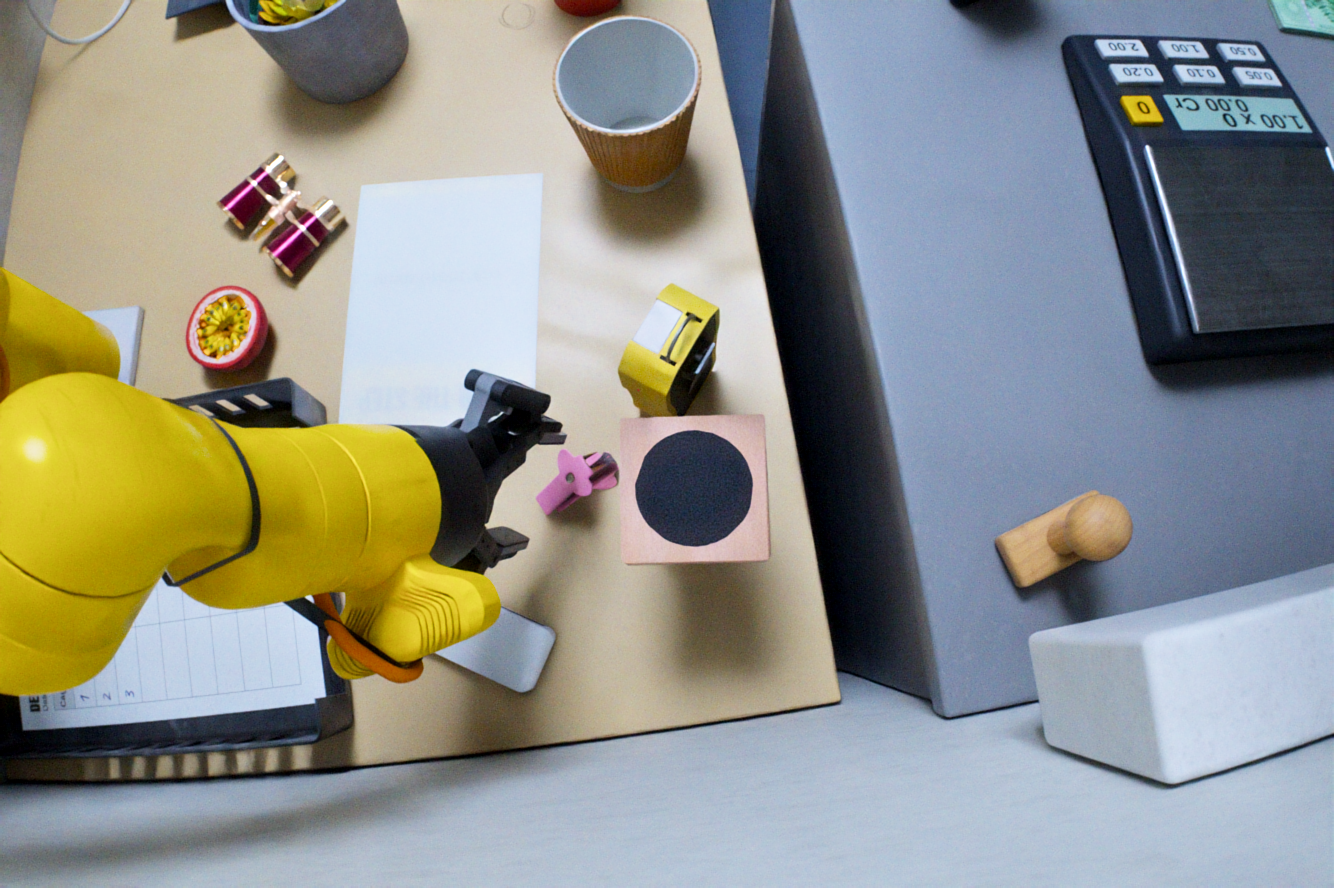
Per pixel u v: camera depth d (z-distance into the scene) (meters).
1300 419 0.458
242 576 0.286
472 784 0.469
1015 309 0.477
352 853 0.314
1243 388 0.463
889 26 0.519
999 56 0.512
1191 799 0.210
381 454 0.356
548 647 0.589
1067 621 0.441
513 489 0.630
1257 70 0.472
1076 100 0.504
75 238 0.692
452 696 0.601
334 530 0.317
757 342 0.646
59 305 0.584
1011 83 0.508
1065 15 0.518
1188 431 0.459
